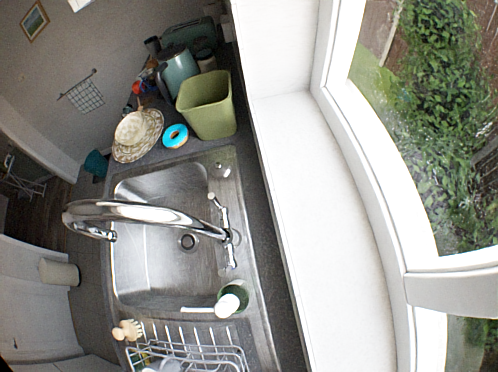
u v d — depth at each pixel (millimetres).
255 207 470
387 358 144
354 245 277
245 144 567
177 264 554
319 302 236
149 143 589
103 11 621
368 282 239
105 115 1344
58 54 658
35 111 872
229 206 475
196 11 877
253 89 435
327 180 342
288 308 338
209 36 788
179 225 182
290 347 282
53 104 955
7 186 1393
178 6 811
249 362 265
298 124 413
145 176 556
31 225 1342
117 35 813
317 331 209
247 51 340
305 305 237
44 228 1331
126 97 1277
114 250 431
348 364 159
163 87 521
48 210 1474
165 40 745
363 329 194
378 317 200
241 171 524
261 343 293
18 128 749
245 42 321
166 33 737
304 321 223
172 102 586
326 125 405
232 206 474
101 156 1550
